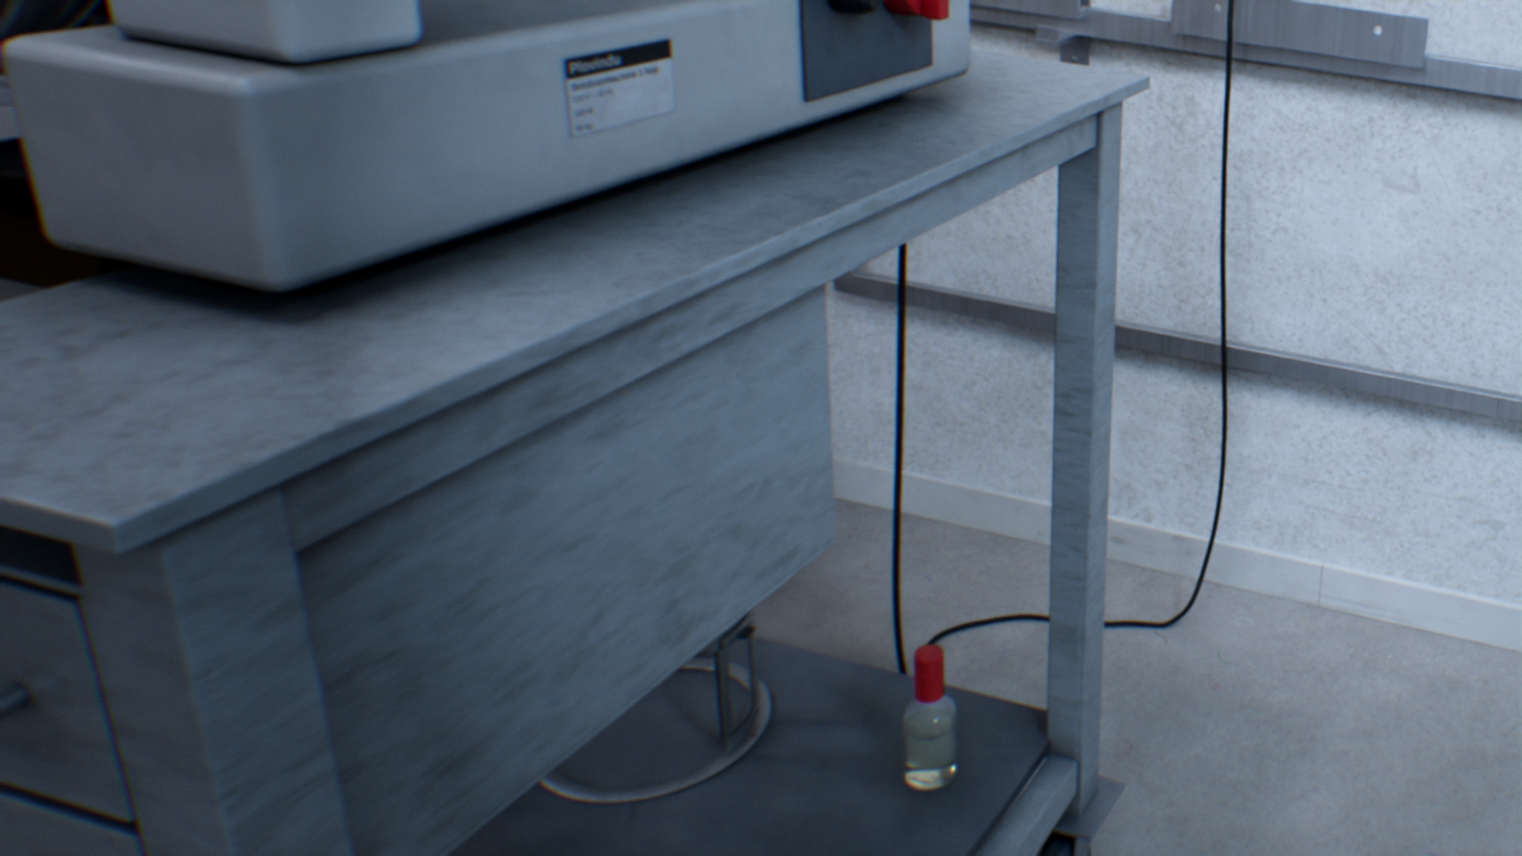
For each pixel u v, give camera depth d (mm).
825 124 868
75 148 513
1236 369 1826
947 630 1755
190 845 462
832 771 1212
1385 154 1681
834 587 1832
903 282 1247
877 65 865
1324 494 1853
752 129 761
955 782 1213
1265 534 1896
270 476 432
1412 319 1740
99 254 530
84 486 405
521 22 617
